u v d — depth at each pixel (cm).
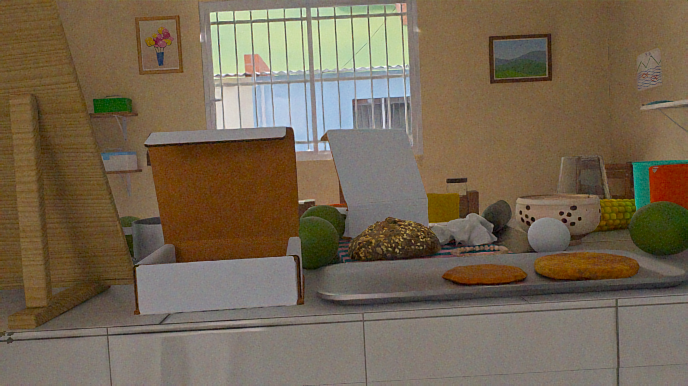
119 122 414.0
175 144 60.4
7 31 53.3
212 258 69.6
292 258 57.2
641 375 54.8
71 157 59.5
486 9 414.0
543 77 415.4
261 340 53.9
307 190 418.6
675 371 54.8
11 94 55.7
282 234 69.9
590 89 418.0
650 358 54.5
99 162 59.8
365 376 54.2
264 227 69.4
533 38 413.9
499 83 416.8
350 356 54.1
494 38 412.4
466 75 416.1
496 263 70.3
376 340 54.0
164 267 56.6
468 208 204.7
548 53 413.9
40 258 56.4
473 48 415.2
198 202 67.4
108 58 411.6
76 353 53.7
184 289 56.8
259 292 57.2
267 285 57.2
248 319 53.8
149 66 411.6
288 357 54.0
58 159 59.6
